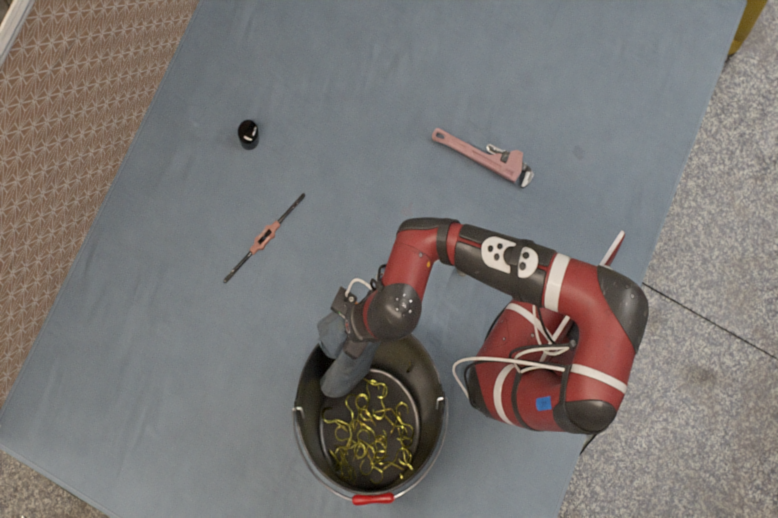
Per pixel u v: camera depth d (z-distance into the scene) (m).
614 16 3.071
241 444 2.815
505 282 2.194
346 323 2.343
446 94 3.026
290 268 2.920
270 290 2.907
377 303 2.231
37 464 2.812
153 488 2.793
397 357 2.762
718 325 3.647
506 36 3.063
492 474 2.790
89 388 2.854
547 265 2.162
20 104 2.370
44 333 2.889
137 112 2.972
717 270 3.688
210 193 2.970
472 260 2.212
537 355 2.476
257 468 2.801
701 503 3.516
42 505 3.542
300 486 2.789
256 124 2.971
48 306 2.886
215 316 2.893
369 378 2.845
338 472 2.791
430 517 2.767
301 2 3.095
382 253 2.926
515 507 2.770
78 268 2.927
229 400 2.842
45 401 2.848
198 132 3.011
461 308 2.889
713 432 3.566
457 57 3.051
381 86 3.035
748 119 3.807
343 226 2.944
